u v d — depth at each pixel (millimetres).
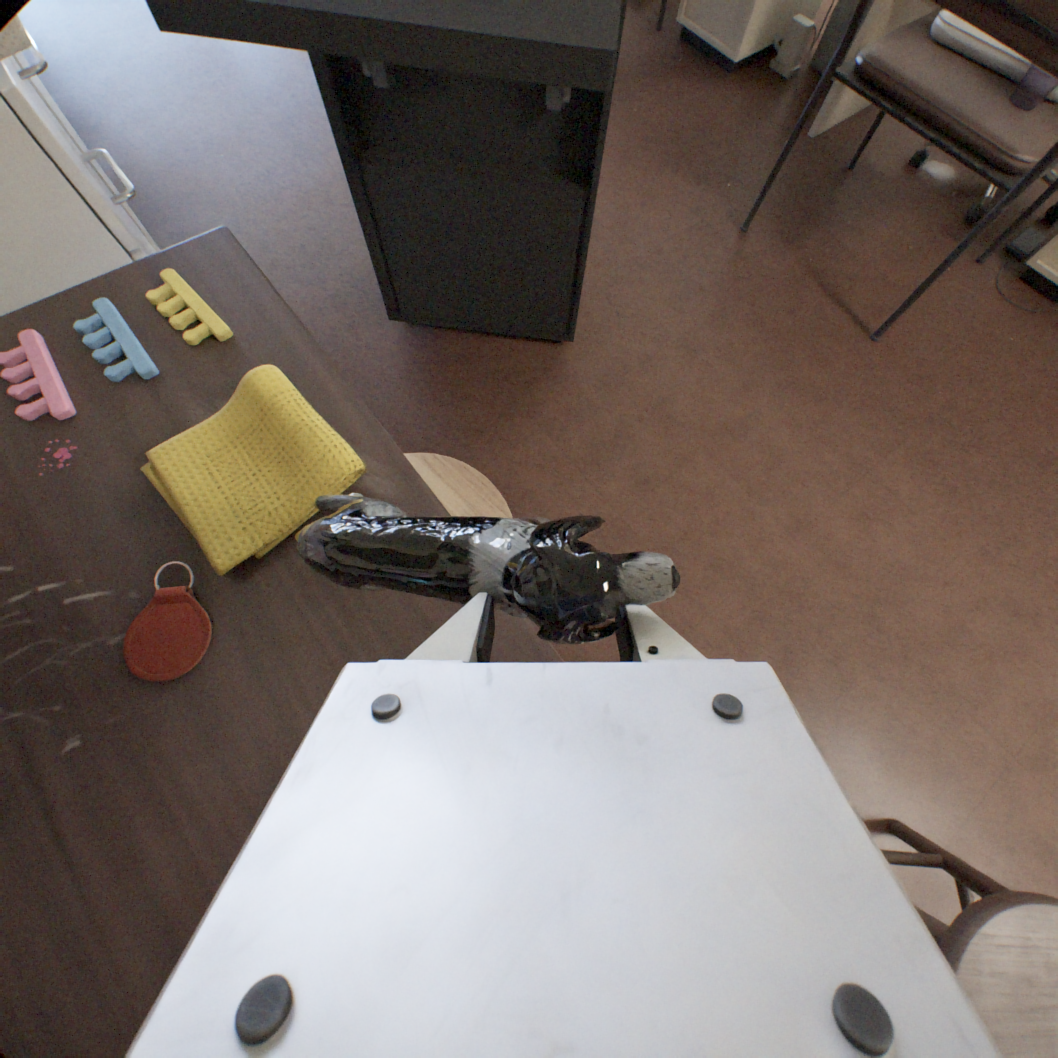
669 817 84
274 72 1789
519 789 89
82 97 1684
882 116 1611
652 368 1399
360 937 69
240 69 1784
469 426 1299
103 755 317
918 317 1525
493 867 77
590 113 902
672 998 63
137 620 342
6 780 310
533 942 68
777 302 1517
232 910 73
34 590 351
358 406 419
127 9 1881
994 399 1425
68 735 320
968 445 1363
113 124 1643
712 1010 62
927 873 989
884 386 1422
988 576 1225
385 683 114
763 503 1264
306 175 1609
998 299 1569
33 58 1754
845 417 1375
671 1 2101
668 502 1250
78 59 1758
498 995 63
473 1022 61
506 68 503
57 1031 270
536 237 1090
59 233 501
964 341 1499
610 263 1539
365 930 70
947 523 1272
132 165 1580
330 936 70
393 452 405
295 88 1763
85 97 1685
